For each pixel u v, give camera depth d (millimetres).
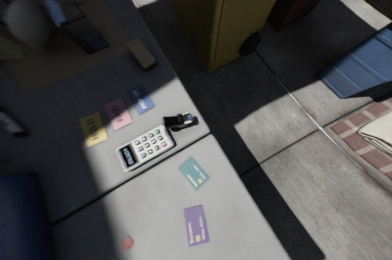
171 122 330
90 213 332
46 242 315
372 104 1158
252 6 877
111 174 351
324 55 1272
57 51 437
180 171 350
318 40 1308
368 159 1052
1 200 297
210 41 914
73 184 348
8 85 411
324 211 986
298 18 1350
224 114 1163
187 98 398
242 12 873
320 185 1023
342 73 1079
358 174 1040
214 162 354
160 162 383
